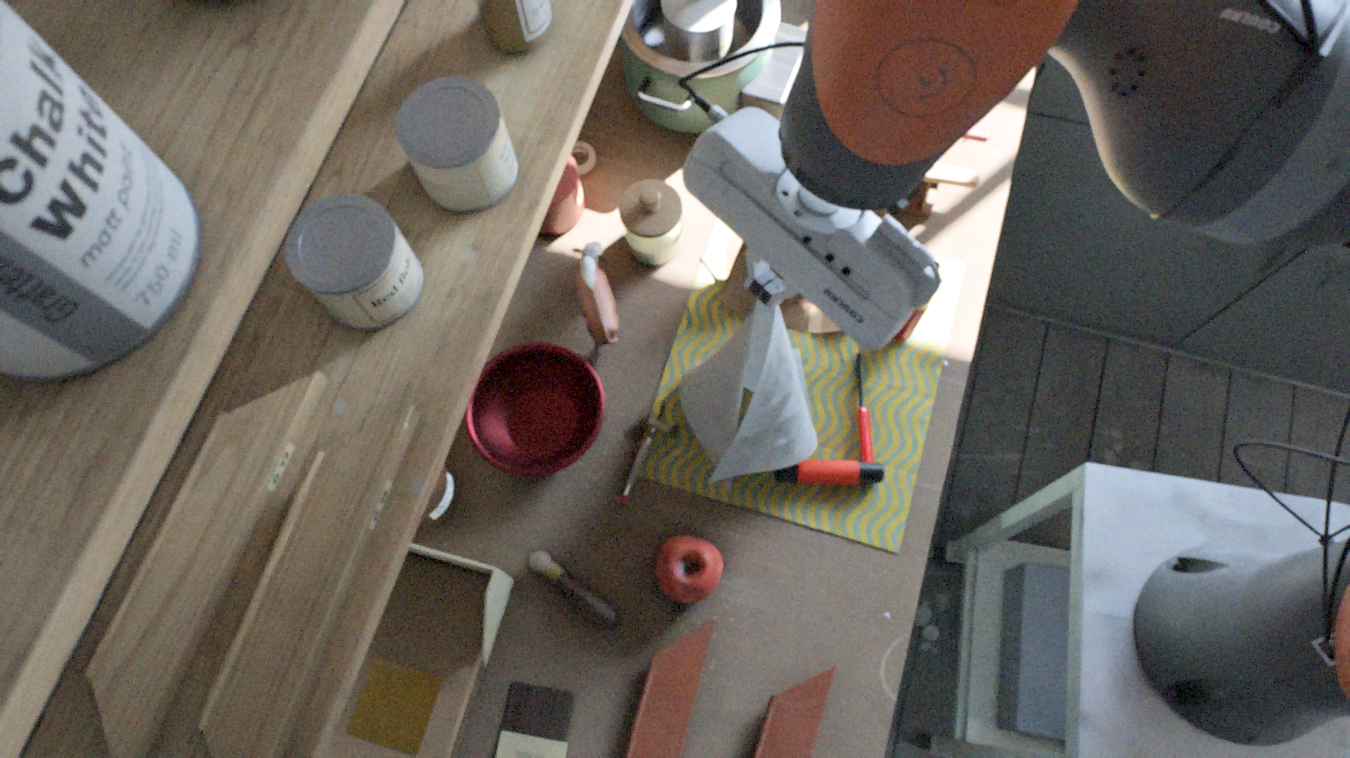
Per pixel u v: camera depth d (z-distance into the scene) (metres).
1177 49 0.455
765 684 0.930
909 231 1.102
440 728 0.907
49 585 0.319
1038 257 1.690
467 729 0.928
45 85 0.278
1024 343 2.001
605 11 0.774
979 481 1.900
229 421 0.638
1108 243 1.584
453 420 0.655
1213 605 0.989
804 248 0.615
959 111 0.460
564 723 0.922
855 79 0.462
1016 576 1.556
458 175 0.661
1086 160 1.406
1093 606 1.107
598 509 1.001
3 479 0.334
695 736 0.916
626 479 1.011
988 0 0.404
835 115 0.490
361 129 0.743
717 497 0.998
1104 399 1.948
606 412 1.040
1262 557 0.996
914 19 0.419
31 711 0.318
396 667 0.929
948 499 1.894
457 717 0.910
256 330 0.684
